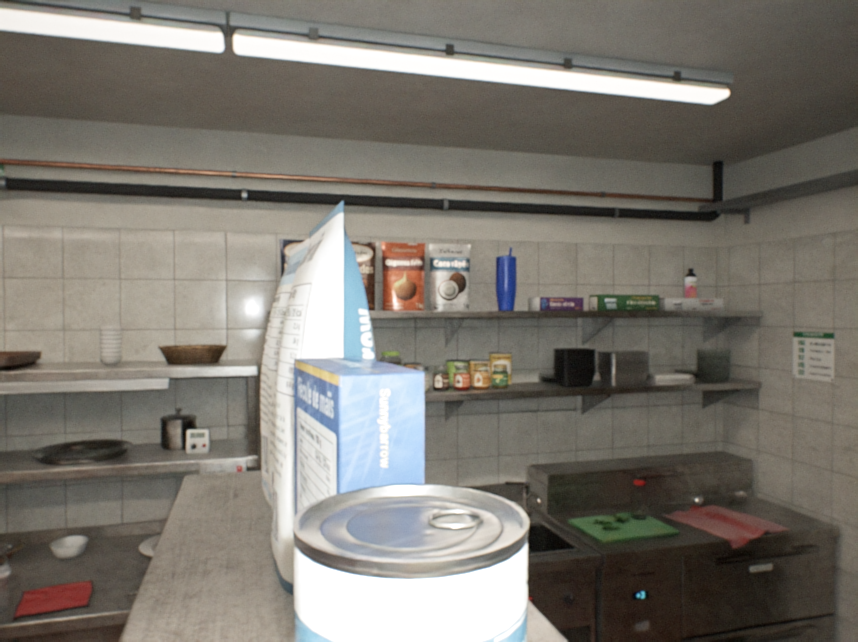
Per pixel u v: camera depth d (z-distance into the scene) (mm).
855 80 2047
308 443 370
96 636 1918
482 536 236
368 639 205
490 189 2868
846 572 2618
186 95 2183
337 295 454
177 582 489
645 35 1712
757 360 3070
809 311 2783
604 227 3092
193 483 771
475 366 2703
